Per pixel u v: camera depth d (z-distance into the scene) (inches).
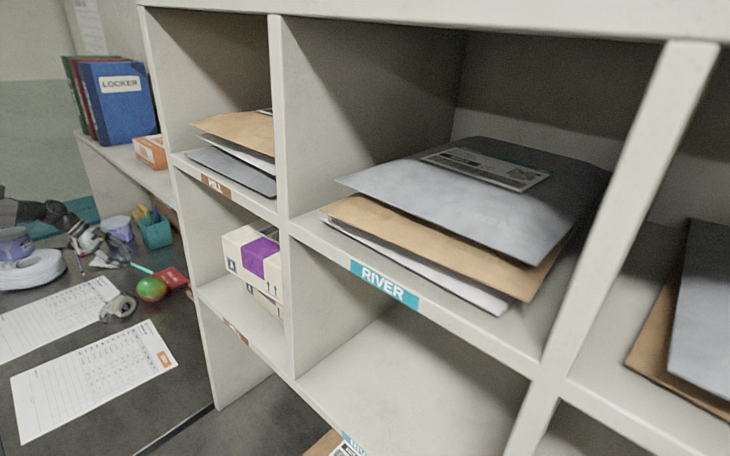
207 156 18.30
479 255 10.15
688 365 7.42
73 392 32.97
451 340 21.52
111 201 58.38
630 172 6.36
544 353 8.57
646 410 7.81
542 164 14.48
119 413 31.62
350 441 16.24
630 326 10.09
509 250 9.42
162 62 17.97
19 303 42.23
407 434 16.38
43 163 71.18
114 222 53.48
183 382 34.67
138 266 49.16
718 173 14.35
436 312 10.41
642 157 6.18
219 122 17.55
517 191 11.79
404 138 17.96
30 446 28.81
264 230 21.76
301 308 16.65
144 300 44.02
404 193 11.73
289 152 12.98
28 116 67.19
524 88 18.01
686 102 5.61
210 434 28.21
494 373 19.64
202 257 23.55
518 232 9.85
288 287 15.66
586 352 9.14
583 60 16.08
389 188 12.03
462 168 13.13
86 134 50.15
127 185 59.30
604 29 5.98
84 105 46.27
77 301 43.04
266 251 19.85
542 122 17.95
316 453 26.91
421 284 11.10
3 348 36.59
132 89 46.56
